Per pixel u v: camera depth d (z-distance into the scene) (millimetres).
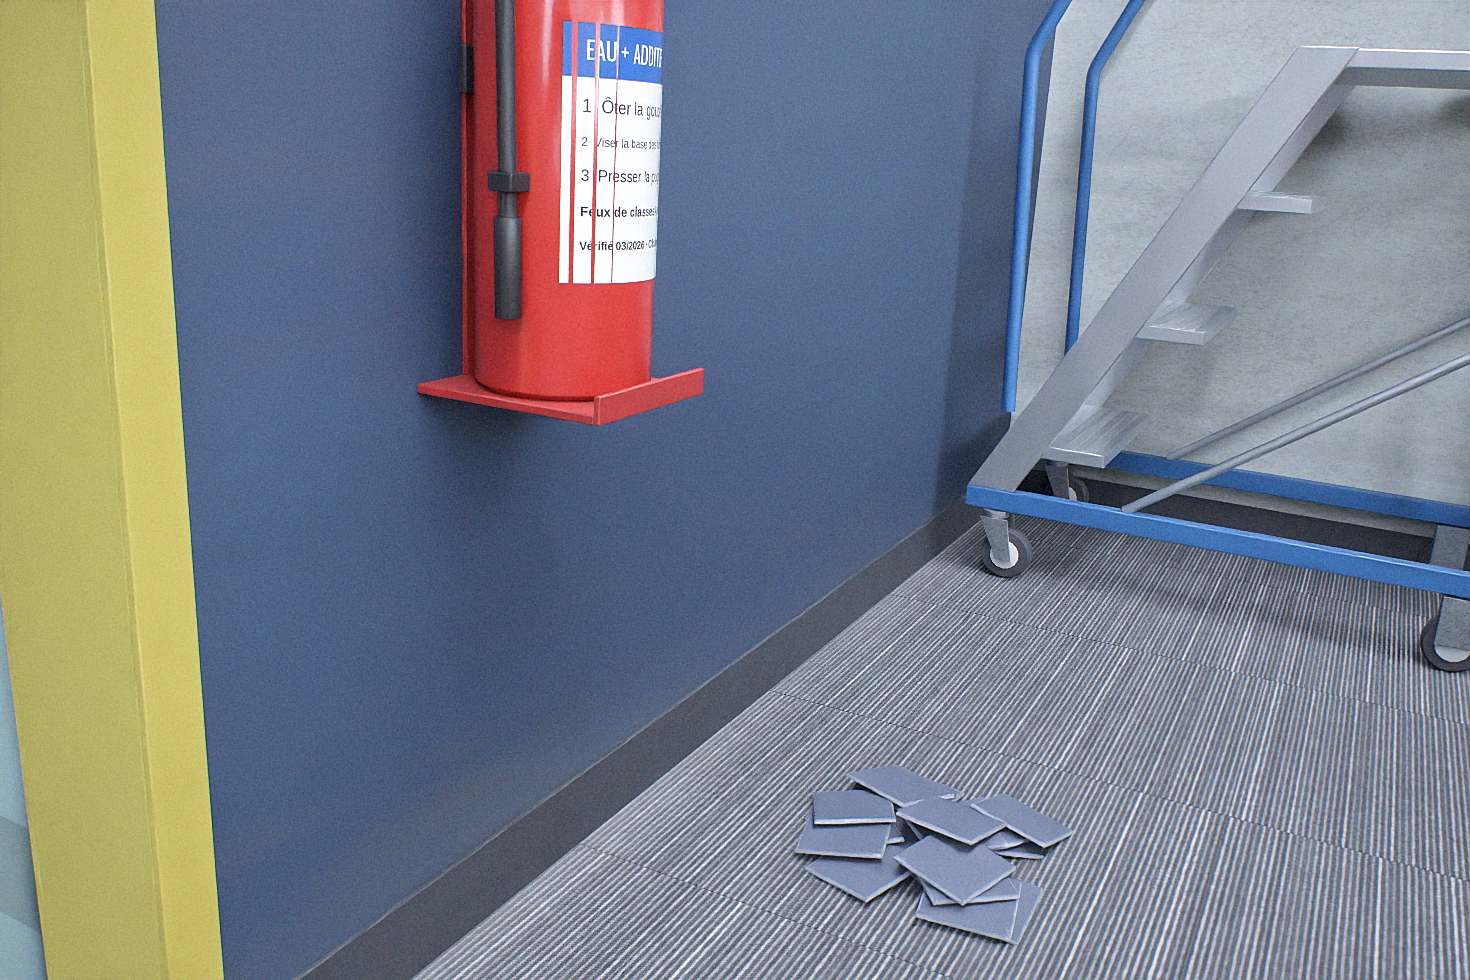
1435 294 2447
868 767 1663
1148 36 2588
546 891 1354
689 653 1631
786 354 1736
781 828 1505
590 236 996
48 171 795
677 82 1359
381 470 1052
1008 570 2415
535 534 1271
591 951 1259
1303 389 2599
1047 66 2661
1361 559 2113
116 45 767
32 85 784
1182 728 1829
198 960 959
